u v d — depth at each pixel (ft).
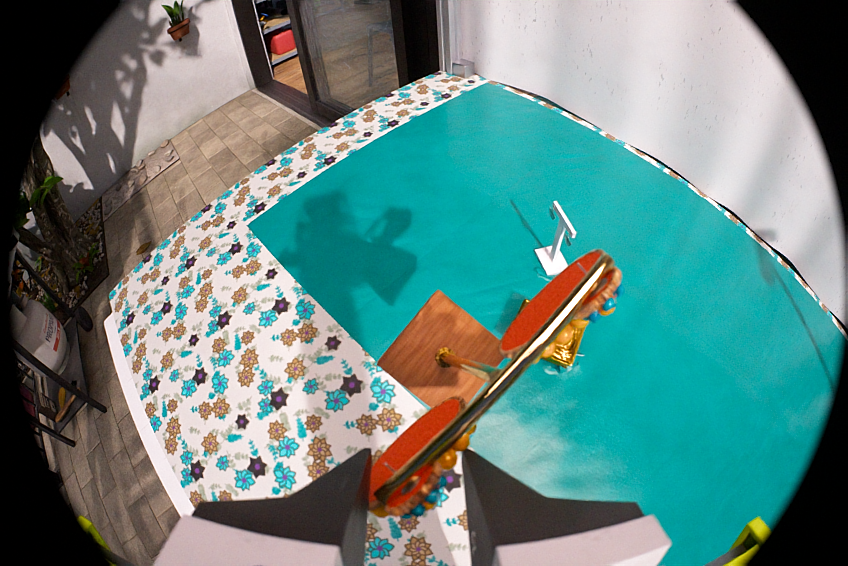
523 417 1.276
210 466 1.202
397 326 1.513
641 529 0.198
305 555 0.191
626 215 1.783
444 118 2.311
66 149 5.098
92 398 3.478
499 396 0.340
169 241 1.893
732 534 0.860
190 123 7.700
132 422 3.659
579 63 2.014
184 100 7.146
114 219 6.020
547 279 1.587
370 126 2.314
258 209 1.954
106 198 6.416
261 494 1.152
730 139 1.507
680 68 1.507
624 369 1.340
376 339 1.487
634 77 1.772
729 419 1.152
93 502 2.890
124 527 2.795
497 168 2.003
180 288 1.691
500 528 0.233
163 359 1.468
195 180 6.267
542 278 1.587
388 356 0.708
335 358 1.452
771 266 1.554
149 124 6.772
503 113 2.328
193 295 1.660
